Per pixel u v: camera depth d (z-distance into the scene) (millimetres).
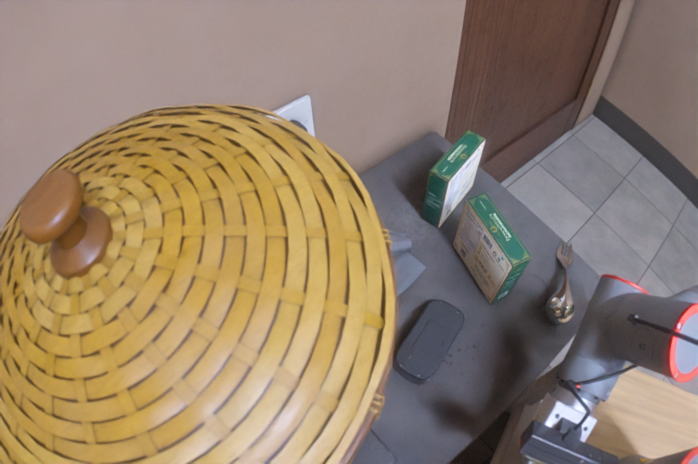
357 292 223
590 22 1080
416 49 684
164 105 454
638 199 1469
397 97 750
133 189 218
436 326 634
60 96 340
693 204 1464
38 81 307
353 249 239
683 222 1412
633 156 1599
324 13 510
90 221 191
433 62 740
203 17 403
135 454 162
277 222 230
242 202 230
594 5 1014
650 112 1443
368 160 836
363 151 803
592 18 1069
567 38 1054
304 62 555
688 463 368
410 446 572
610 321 410
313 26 516
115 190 217
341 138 733
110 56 356
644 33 1238
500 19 788
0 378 172
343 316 214
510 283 639
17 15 237
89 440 159
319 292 213
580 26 1054
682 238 1370
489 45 816
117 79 382
